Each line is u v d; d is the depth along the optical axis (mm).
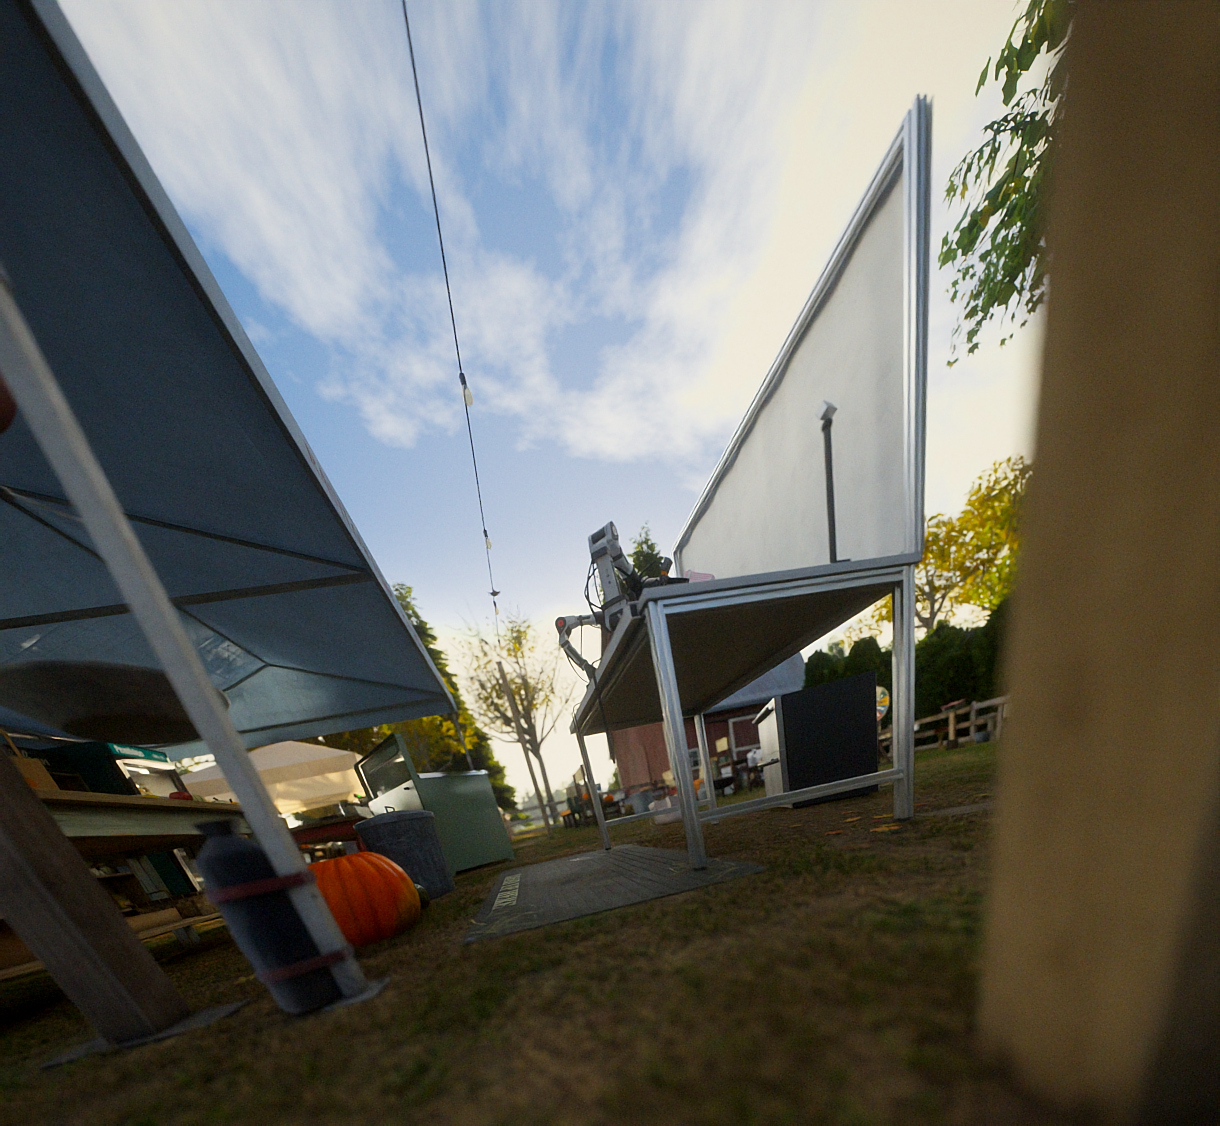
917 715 11685
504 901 1449
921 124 842
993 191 3421
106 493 522
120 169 887
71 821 1219
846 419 1178
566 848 3410
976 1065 295
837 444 1223
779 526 1508
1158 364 141
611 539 1255
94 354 1310
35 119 860
